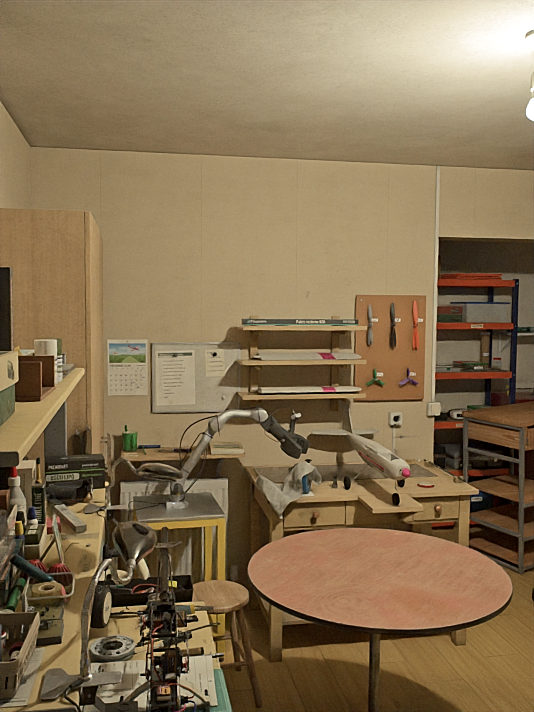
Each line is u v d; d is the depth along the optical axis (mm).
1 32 2049
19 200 3189
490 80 2451
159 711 1462
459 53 2192
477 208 4001
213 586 3056
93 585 980
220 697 1660
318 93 2614
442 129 3130
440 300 5489
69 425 2440
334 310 3884
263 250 3788
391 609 2117
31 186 3546
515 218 4049
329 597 2201
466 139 3313
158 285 3697
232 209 3742
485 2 1825
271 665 3245
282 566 2461
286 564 2480
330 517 3275
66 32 2046
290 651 3378
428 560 2529
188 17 1933
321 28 2003
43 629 1133
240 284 3777
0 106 2743
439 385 5535
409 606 2139
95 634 1980
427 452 4045
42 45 2150
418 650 3397
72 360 2427
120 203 3632
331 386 3882
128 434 3626
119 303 3665
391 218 3910
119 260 3651
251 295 3792
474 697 2992
